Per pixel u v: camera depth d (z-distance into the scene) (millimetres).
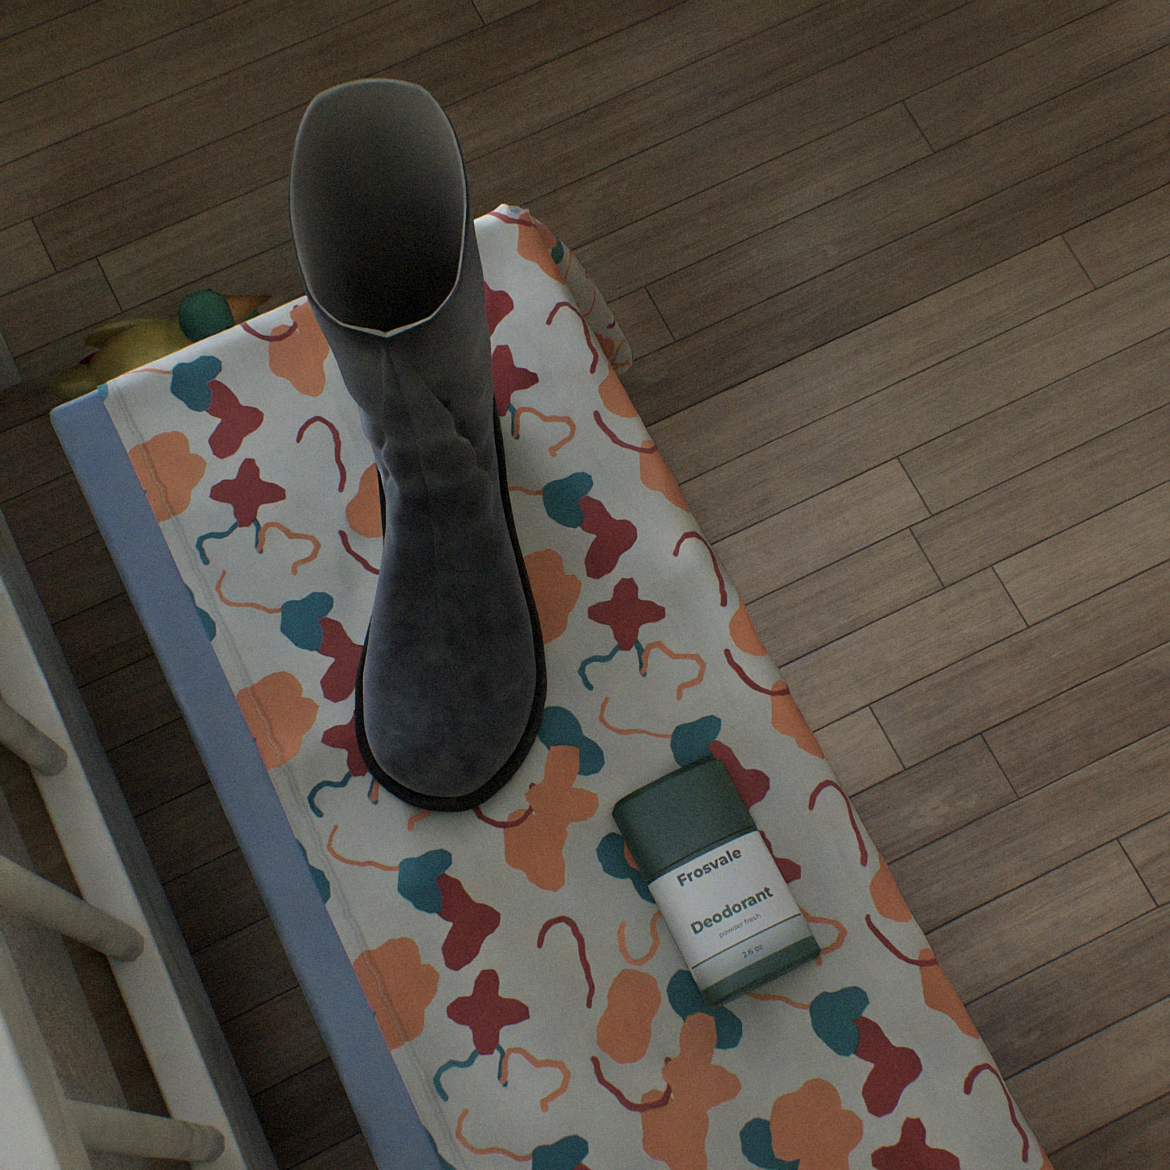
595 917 1012
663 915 992
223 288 1580
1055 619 1477
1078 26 1643
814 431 1530
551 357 1115
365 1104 985
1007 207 1590
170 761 1454
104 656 1482
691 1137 976
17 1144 650
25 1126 652
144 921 1018
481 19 1657
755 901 981
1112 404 1533
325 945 1011
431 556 994
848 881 1015
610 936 1009
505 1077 987
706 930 978
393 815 1032
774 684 1051
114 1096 943
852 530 1503
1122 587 1484
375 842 1027
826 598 1486
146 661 1480
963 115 1618
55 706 1057
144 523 1089
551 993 1000
